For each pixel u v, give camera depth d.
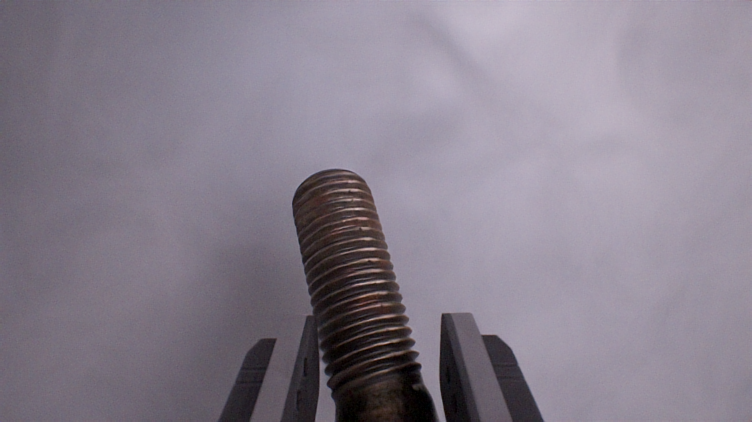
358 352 0.108
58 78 0.210
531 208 0.239
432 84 0.225
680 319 0.255
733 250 0.252
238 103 0.219
